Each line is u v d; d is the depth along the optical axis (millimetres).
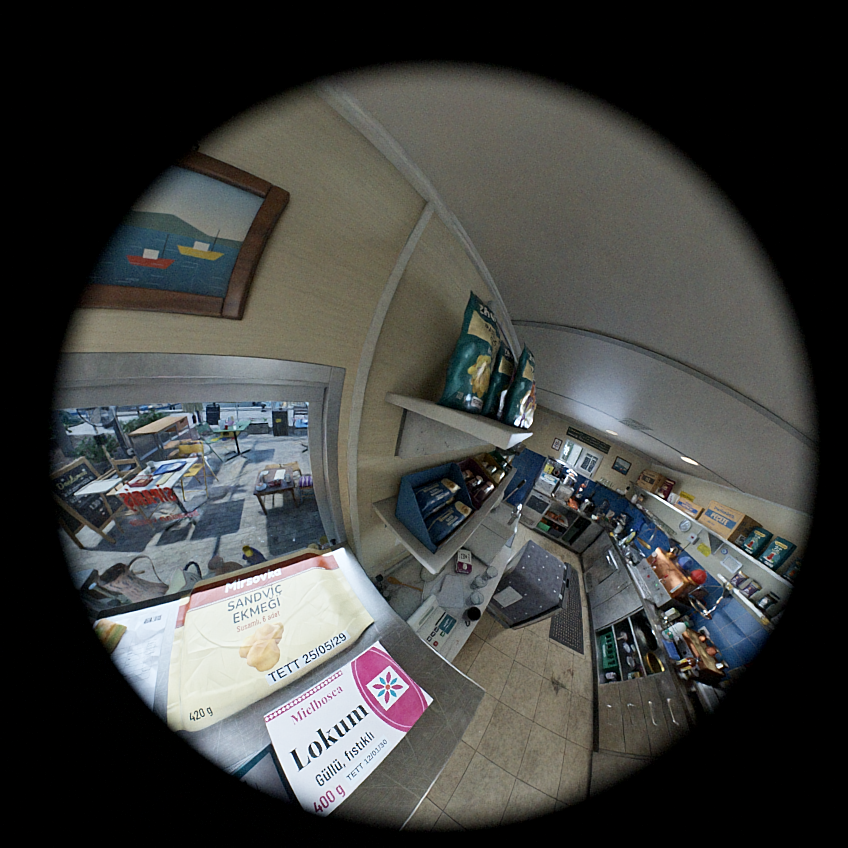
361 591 193
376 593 201
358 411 239
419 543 291
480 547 874
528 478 3023
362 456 296
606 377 464
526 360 283
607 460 1779
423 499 324
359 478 310
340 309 140
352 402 228
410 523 310
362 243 89
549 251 119
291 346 119
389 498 409
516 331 577
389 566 646
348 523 327
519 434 195
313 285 93
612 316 169
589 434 2040
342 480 276
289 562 145
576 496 2032
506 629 741
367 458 309
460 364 212
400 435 355
